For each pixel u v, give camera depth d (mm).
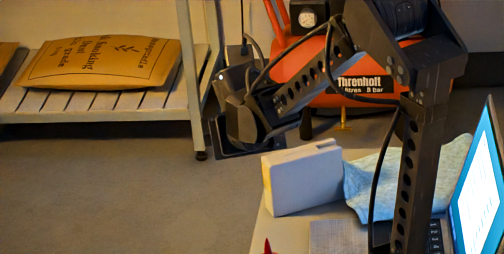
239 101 1815
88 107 3788
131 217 3572
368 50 1447
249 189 3643
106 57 3847
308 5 3678
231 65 1937
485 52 3994
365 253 1988
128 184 3731
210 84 3918
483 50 3997
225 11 4044
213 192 3648
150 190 3690
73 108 3791
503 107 3924
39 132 4066
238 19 4052
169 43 3969
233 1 4024
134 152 3894
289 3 3686
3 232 3566
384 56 1421
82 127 4068
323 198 2147
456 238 1949
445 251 1973
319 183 2131
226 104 1828
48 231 3549
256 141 1795
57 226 3567
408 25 1439
